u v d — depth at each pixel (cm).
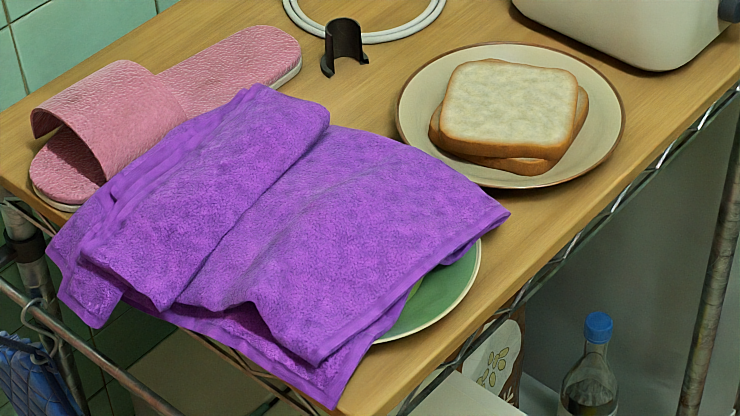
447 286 92.2
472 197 95.6
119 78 101.5
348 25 111.1
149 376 127.2
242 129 97.2
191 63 110.6
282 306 86.9
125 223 94.2
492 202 95.7
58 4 114.2
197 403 124.7
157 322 146.4
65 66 118.2
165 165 97.6
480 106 102.7
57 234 98.4
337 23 110.9
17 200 106.8
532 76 105.3
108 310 93.7
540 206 99.6
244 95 101.7
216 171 94.8
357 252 90.3
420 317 89.8
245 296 86.5
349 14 117.9
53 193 99.8
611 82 106.4
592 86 107.1
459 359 94.8
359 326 87.3
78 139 104.0
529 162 99.6
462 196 95.5
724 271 140.5
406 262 89.9
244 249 91.7
